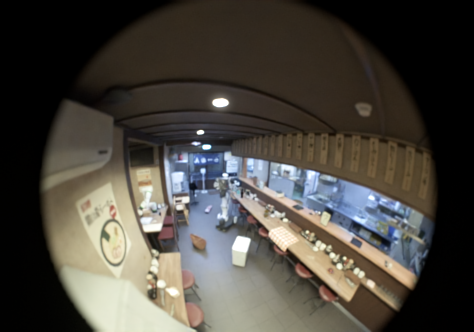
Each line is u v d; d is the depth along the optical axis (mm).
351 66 107
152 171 2567
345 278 809
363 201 2295
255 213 2540
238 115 914
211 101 641
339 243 1201
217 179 3147
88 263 181
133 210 931
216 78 371
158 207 2686
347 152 797
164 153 2627
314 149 1174
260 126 1406
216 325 953
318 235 1577
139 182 2475
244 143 2834
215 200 5295
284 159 1685
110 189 554
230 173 6534
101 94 153
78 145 123
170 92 426
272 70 293
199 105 691
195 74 318
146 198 2156
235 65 281
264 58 228
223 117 1051
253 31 112
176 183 3584
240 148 3048
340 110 442
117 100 249
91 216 312
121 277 425
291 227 1978
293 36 102
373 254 652
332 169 997
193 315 758
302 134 1275
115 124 497
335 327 545
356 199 2539
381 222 1608
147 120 772
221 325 962
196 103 648
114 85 165
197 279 1737
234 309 1245
